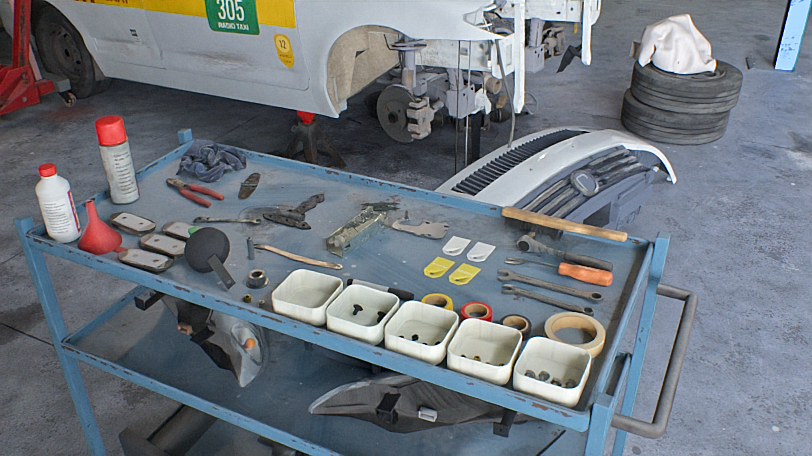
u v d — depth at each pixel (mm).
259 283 1403
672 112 4123
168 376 1628
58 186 1490
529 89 4974
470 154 4080
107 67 4513
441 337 1270
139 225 1576
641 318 1567
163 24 3914
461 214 1646
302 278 1388
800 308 2845
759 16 6657
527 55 4110
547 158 3047
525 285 1407
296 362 1668
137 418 2359
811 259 3146
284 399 1565
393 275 1439
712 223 3416
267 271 1453
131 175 1673
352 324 1240
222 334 1561
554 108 4677
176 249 1492
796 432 2287
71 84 4807
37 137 4328
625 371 1603
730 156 4050
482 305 1323
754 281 3007
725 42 5936
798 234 3327
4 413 2374
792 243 3260
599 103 4748
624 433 1737
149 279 1406
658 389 2464
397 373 1635
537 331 1287
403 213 1651
